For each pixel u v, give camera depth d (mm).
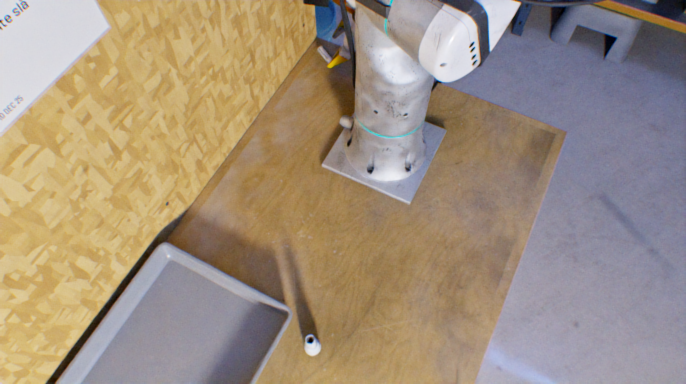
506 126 972
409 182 903
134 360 765
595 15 2091
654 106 2086
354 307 803
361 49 677
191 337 781
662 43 2259
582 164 1952
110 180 668
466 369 755
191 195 885
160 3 614
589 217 1841
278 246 856
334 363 762
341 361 763
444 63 560
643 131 2025
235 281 786
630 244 1787
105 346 774
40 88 505
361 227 872
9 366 637
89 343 744
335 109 997
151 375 754
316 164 935
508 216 878
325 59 1052
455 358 763
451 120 981
